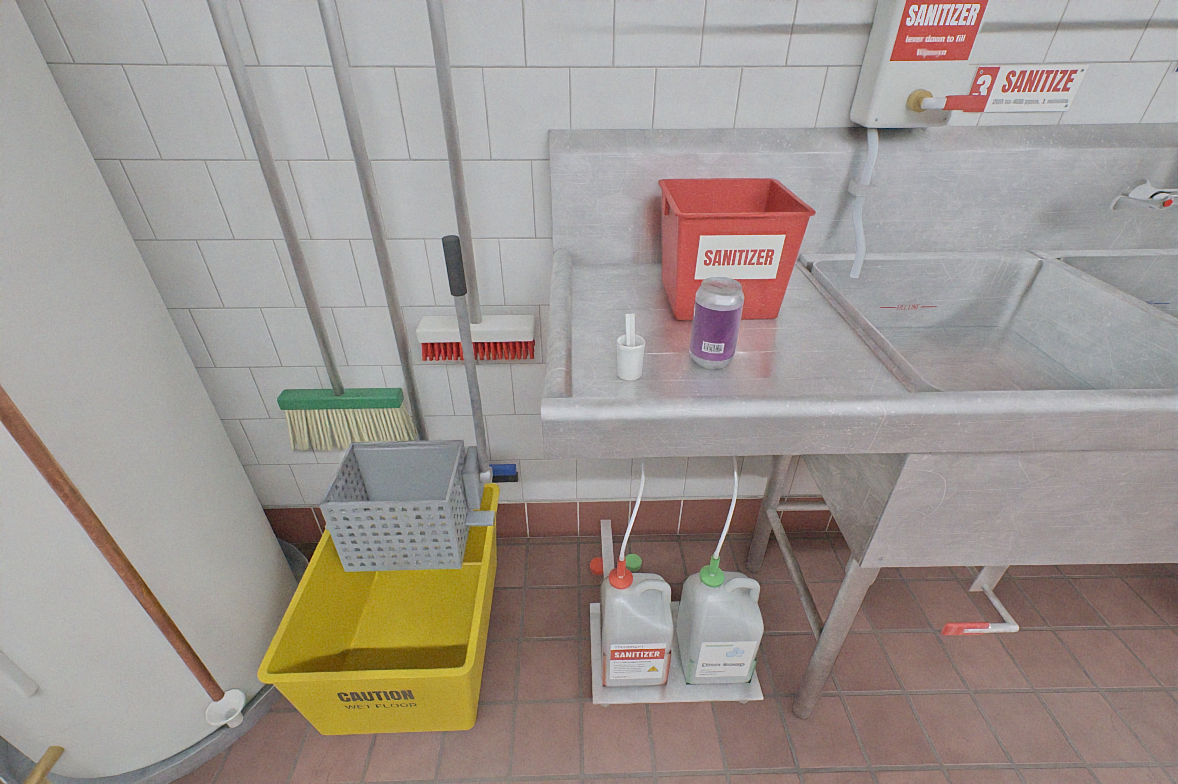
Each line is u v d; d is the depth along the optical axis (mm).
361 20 938
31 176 735
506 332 1179
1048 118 1056
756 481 1575
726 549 1638
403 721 1108
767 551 1632
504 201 1112
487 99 1009
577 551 1631
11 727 1014
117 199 1092
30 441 746
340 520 1105
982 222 1113
